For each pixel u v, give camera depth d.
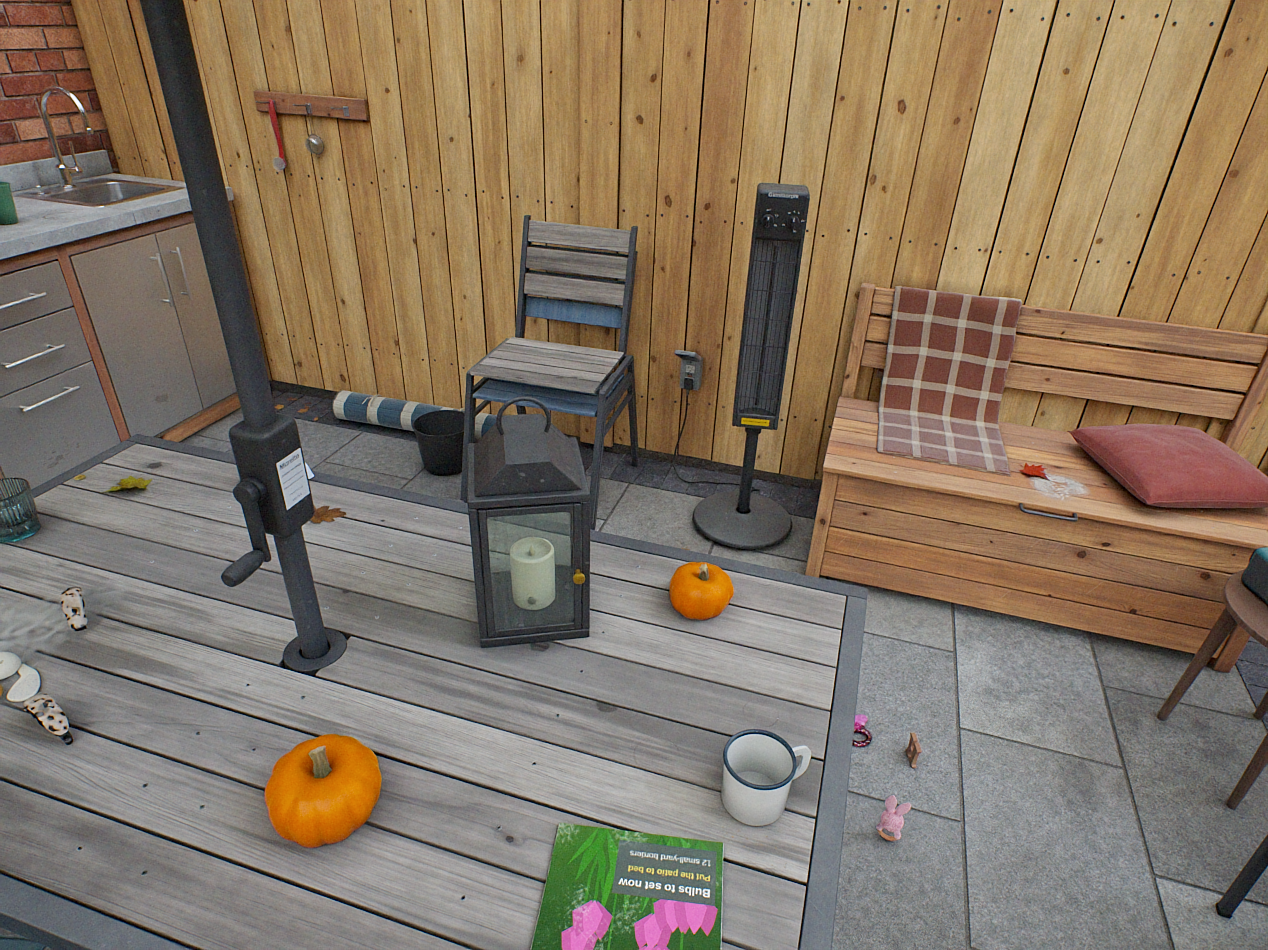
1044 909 1.661
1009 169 2.372
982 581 2.394
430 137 2.865
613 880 0.895
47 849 0.907
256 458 0.986
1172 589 2.227
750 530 2.760
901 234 2.573
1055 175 2.344
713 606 1.261
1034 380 2.585
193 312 3.129
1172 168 2.255
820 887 0.903
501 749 1.053
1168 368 2.448
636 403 3.148
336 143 2.988
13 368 2.502
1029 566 2.324
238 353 0.932
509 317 3.130
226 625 1.238
